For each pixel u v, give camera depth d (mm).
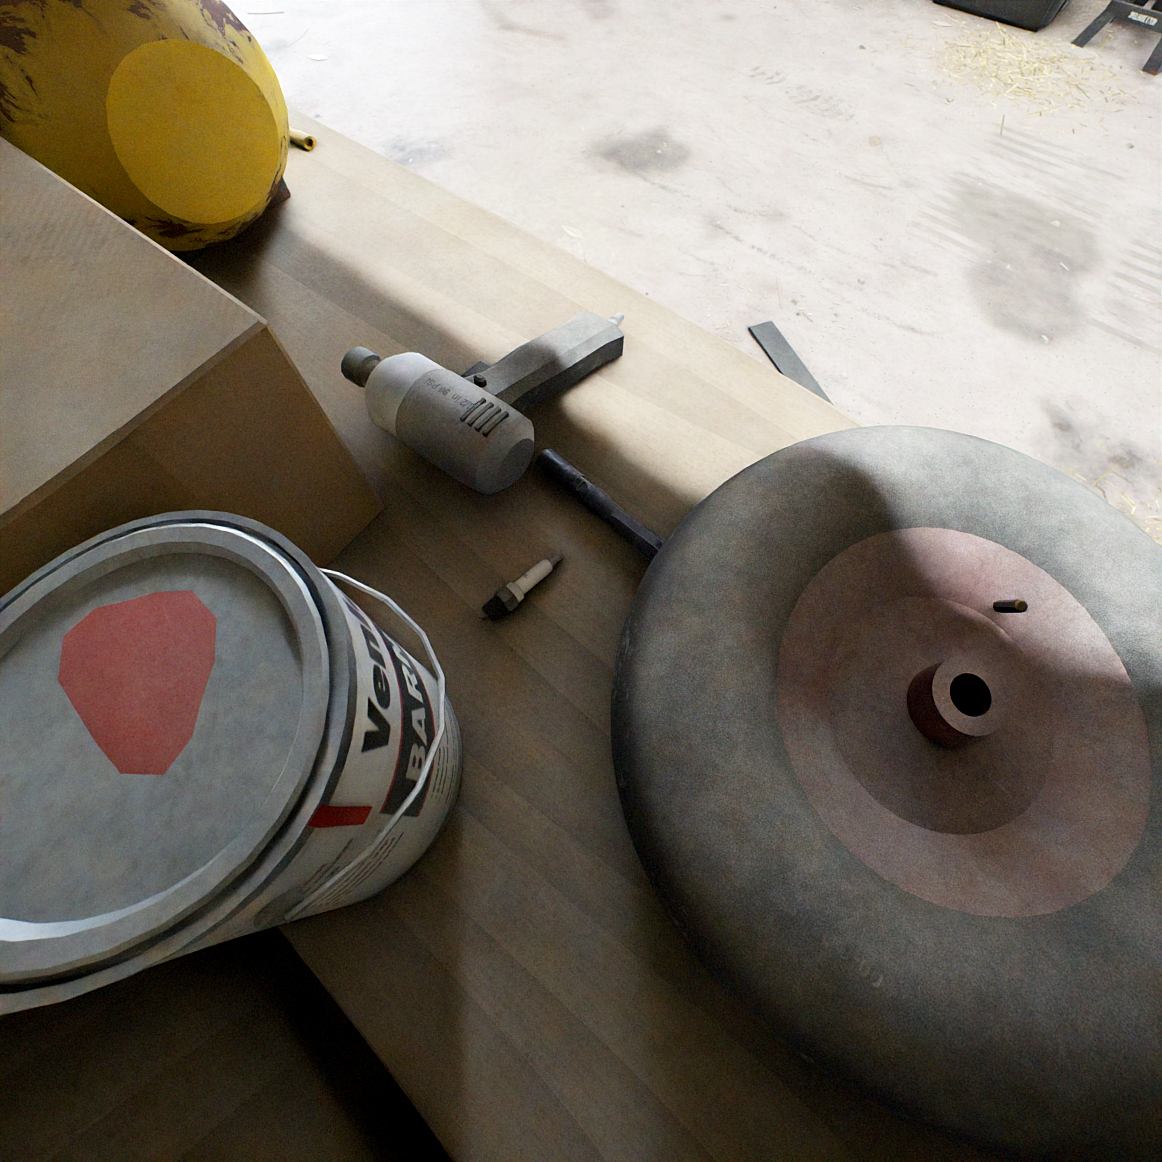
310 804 197
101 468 260
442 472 483
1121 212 1019
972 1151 291
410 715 289
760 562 340
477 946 331
